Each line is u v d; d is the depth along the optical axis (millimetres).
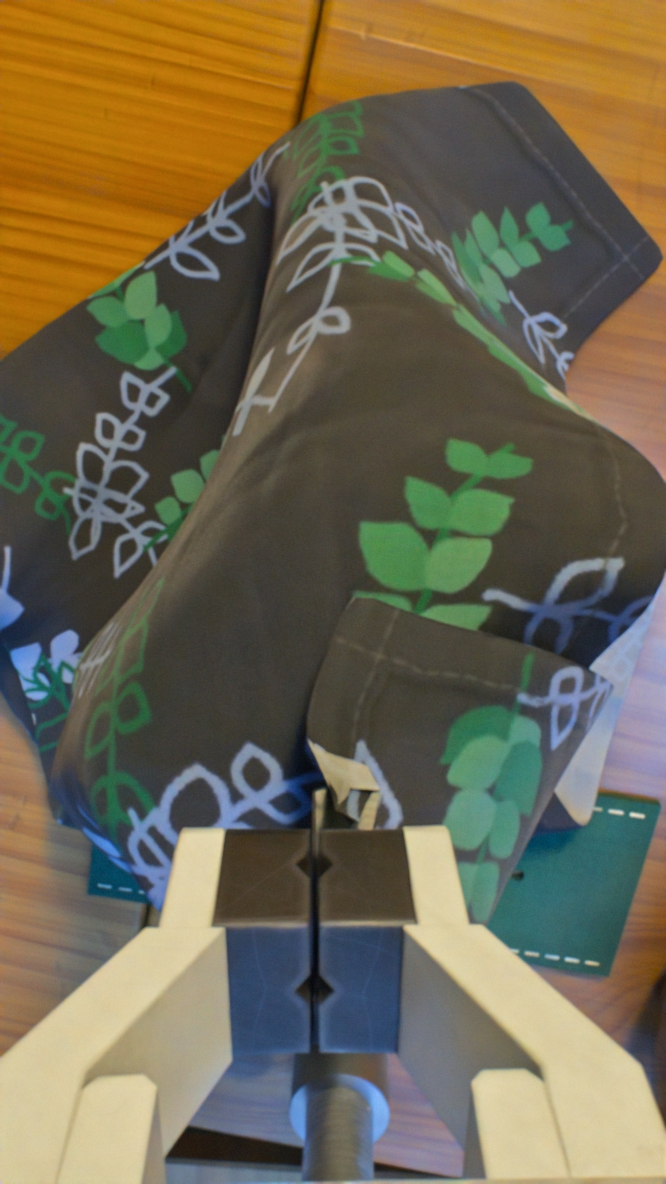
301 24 207
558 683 132
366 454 125
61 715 251
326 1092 269
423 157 196
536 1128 67
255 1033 93
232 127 213
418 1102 296
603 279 220
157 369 228
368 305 143
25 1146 65
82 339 224
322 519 122
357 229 161
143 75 211
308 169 180
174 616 126
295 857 96
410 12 206
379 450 125
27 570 220
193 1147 381
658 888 270
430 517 122
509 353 162
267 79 210
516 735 130
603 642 132
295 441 127
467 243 200
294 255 163
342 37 207
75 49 210
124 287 222
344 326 141
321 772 127
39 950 282
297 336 148
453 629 123
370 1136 261
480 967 82
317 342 142
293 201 177
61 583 232
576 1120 67
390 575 122
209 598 123
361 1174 246
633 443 232
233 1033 93
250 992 91
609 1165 64
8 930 280
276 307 160
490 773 127
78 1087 70
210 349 226
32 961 284
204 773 125
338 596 122
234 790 126
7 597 220
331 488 123
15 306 227
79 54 210
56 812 242
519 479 124
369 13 206
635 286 220
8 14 208
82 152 216
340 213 165
